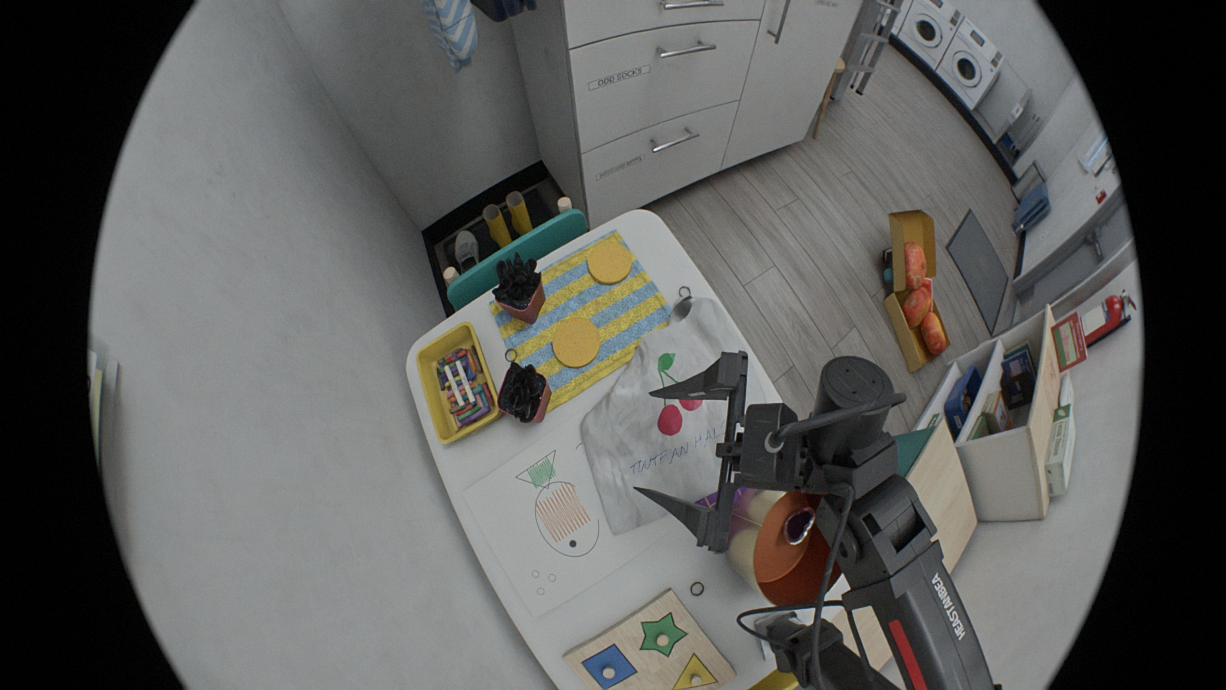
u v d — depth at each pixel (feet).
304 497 0.660
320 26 1.074
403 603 0.837
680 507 0.905
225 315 0.516
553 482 1.575
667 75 2.219
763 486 0.848
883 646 1.469
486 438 1.639
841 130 4.765
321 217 1.330
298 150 1.128
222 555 0.261
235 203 0.589
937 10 4.074
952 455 1.884
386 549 0.930
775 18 1.950
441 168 3.177
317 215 1.286
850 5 1.859
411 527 1.163
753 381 1.678
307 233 1.151
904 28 6.266
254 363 0.626
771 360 3.497
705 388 0.988
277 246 0.876
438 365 1.742
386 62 1.805
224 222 0.526
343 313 1.343
